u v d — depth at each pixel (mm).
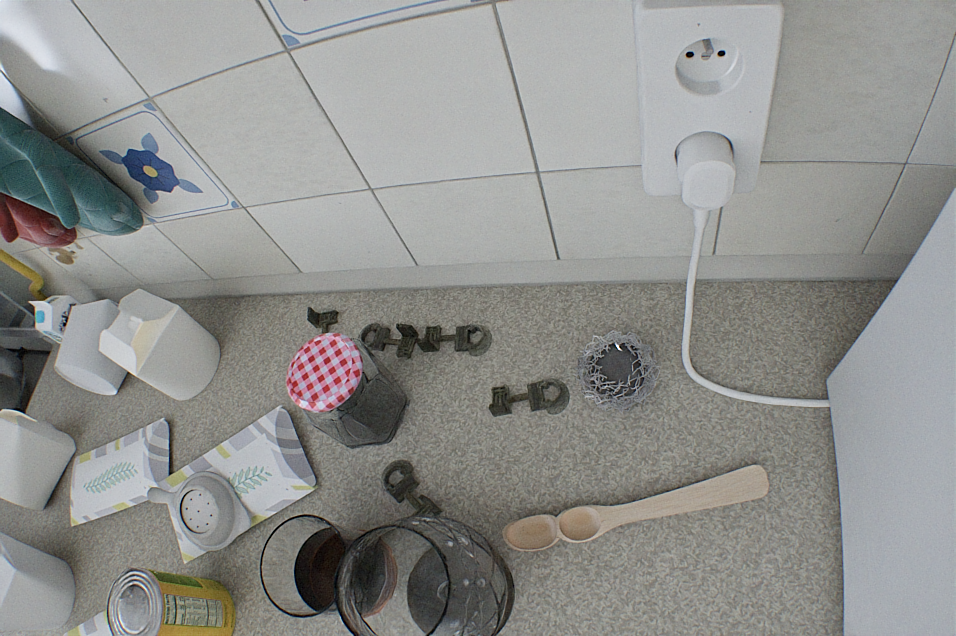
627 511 388
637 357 435
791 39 264
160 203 509
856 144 319
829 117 306
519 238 490
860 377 317
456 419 485
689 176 303
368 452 491
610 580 377
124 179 476
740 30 233
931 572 195
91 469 546
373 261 560
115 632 351
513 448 456
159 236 569
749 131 290
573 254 499
